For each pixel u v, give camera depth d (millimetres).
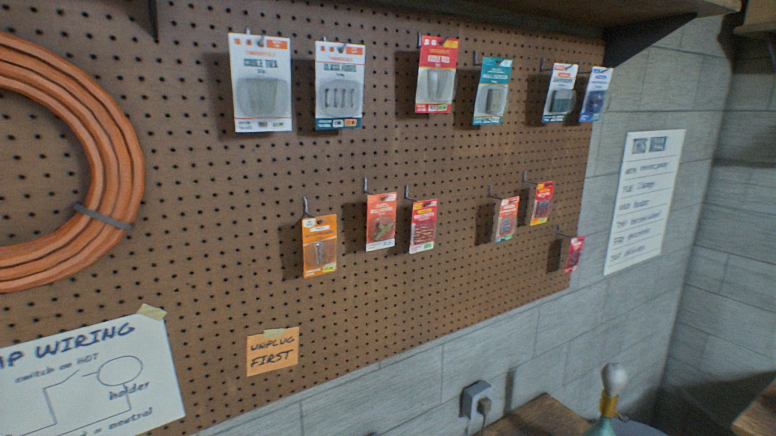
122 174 528
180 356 670
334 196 754
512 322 1209
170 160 592
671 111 1424
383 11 717
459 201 933
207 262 657
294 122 678
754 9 1358
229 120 623
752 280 1667
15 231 517
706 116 1587
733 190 1677
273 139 666
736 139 1643
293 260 740
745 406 1752
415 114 807
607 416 988
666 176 1516
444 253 948
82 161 536
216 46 588
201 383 702
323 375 842
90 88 497
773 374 1653
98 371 608
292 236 727
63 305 564
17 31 473
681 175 1594
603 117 1206
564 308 1355
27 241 526
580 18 985
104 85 529
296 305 766
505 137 964
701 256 1812
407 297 918
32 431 580
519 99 959
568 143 1105
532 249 1134
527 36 923
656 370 1977
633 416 1960
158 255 615
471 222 972
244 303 709
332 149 728
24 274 492
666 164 1492
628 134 1298
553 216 1150
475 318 1071
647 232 1544
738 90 1615
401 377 1006
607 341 1597
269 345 755
